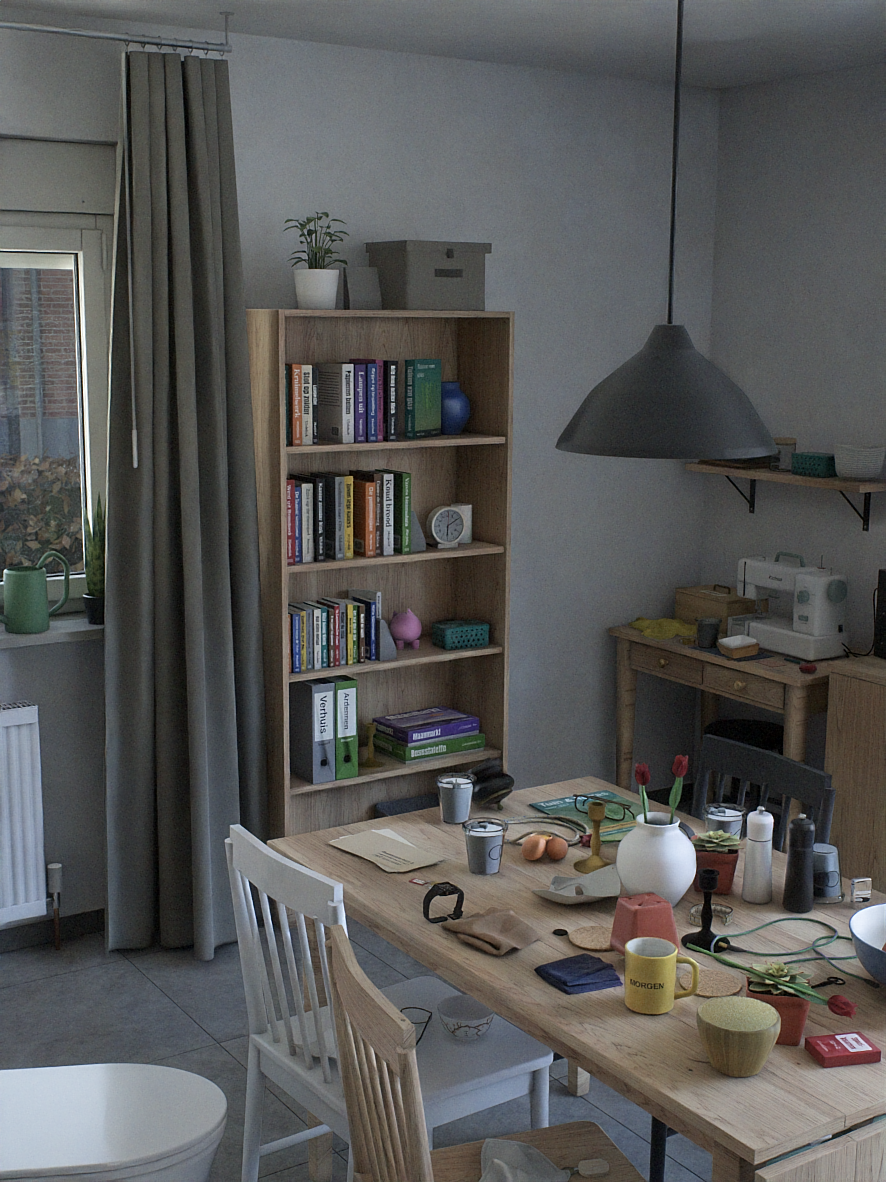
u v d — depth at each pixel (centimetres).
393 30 429.5
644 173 523.9
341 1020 236.8
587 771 552.8
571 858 305.9
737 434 250.2
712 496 559.0
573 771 549.1
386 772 467.1
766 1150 201.1
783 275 519.7
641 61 479.4
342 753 457.6
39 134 409.7
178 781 431.2
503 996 246.2
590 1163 249.1
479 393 481.3
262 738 448.9
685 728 576.3
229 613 426.7
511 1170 242.1
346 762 458.8
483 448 482.3
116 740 427.2
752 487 540.8
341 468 472.8
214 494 420.3
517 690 529.2
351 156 461.8
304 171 454.1
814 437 515.0
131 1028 394.8
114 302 406.9
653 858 275.0
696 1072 220.2
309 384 435.9
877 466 482.7
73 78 412.4
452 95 477.6
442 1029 296.8
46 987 418.2
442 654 472.6
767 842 281.2
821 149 500.6
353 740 459.0
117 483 415.8
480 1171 247.9
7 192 414.5
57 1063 376.3
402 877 294.9
